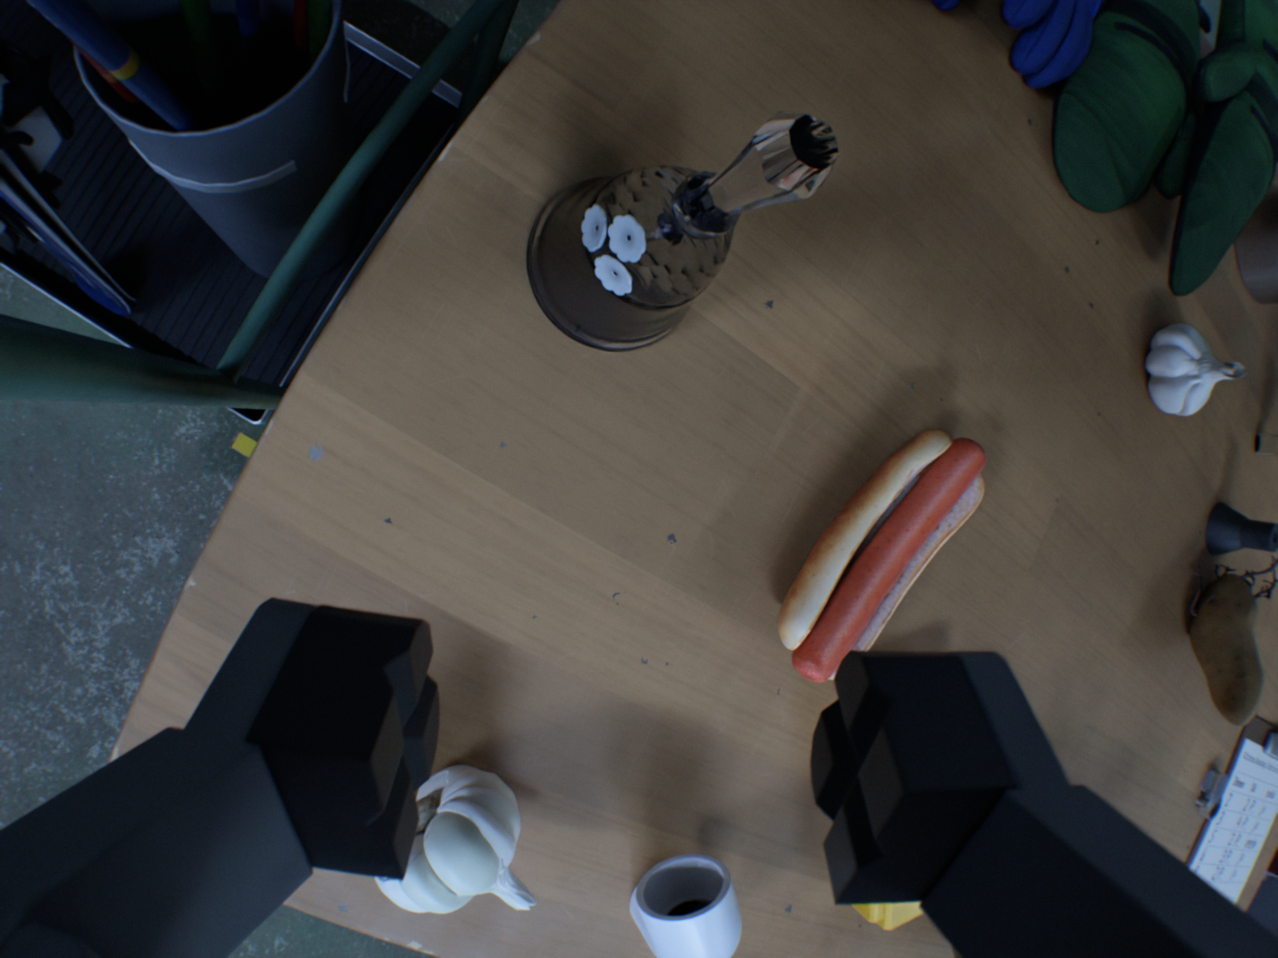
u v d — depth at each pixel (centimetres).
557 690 27.9
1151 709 43.2
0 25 60.1
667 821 30.1
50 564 81.2
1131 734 42.5
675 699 29.7
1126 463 39.1
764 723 31.3
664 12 26.9
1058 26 28.3
